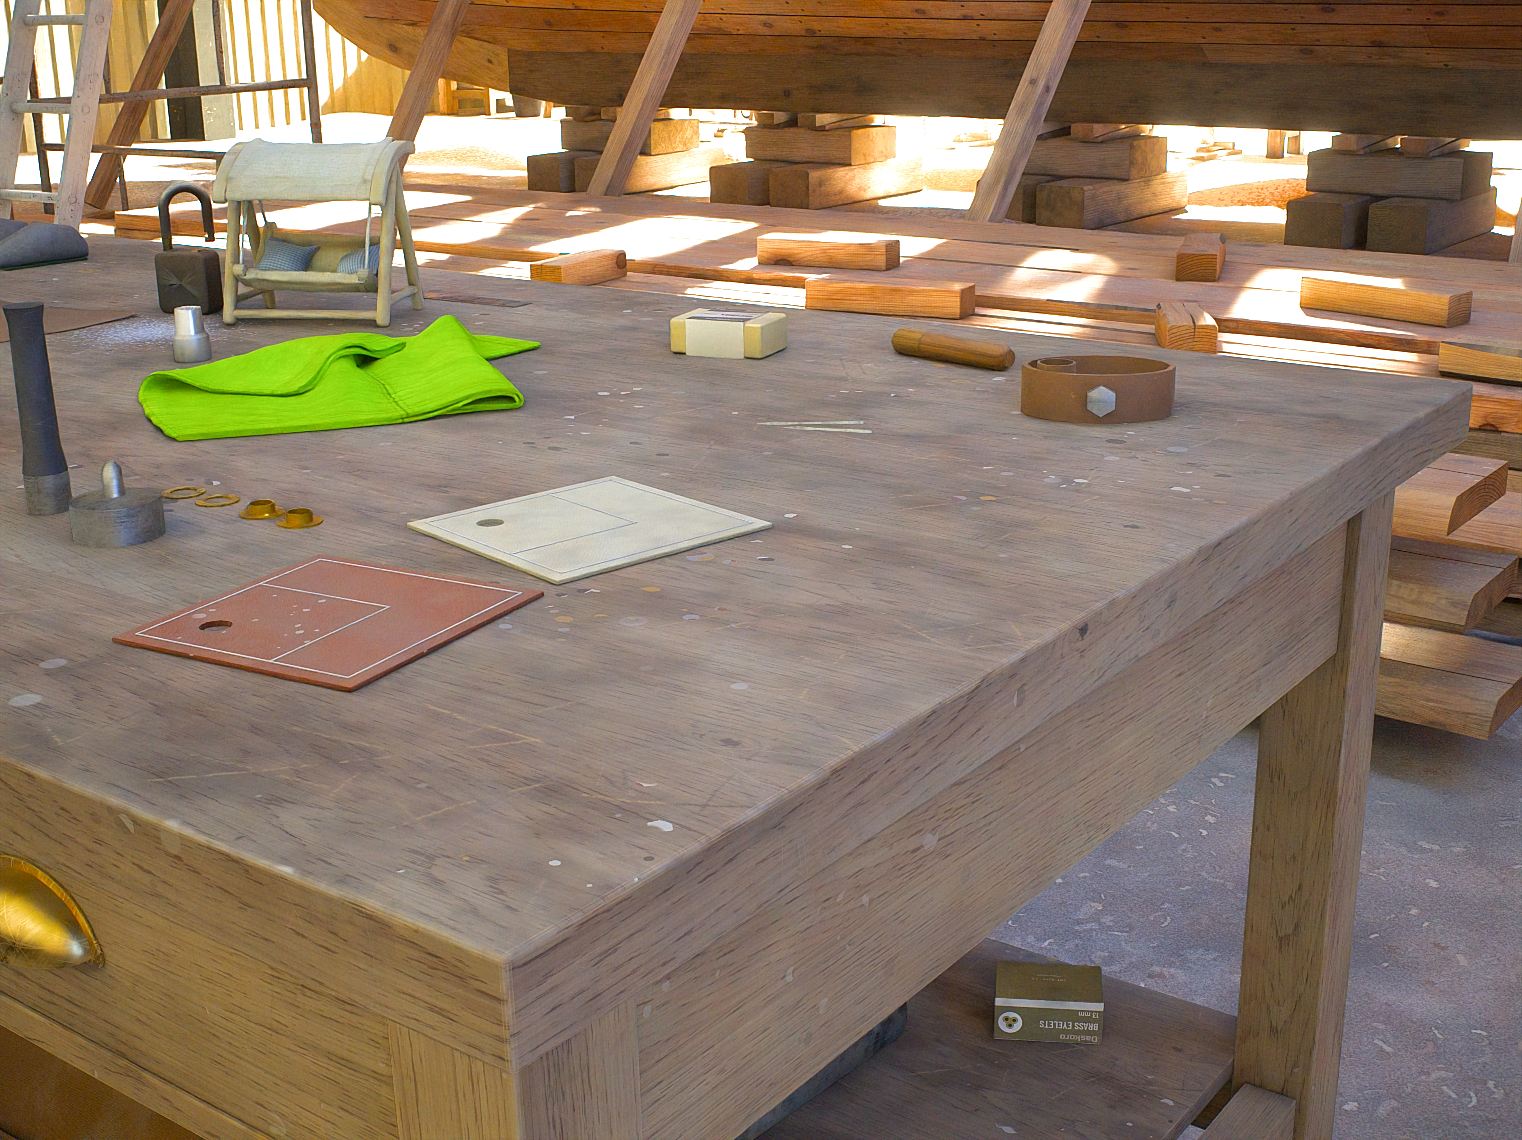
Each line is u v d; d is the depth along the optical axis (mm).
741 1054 816
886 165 9521
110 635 899
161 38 9074
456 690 821
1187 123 8111
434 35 7588
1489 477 2595
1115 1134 1452
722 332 1520
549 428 1298
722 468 1184
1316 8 7264
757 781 723
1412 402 1333
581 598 940
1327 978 1490
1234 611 1209
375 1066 731
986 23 8305
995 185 5820
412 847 673
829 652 859
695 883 674
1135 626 954
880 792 771
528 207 5772
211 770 741
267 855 668
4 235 2171
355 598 937
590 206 5743
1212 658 1192
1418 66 7453
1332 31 7406
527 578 973
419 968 623
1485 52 7195
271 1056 776
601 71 9999
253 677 841
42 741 772
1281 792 1459
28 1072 1324
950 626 891
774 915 818
